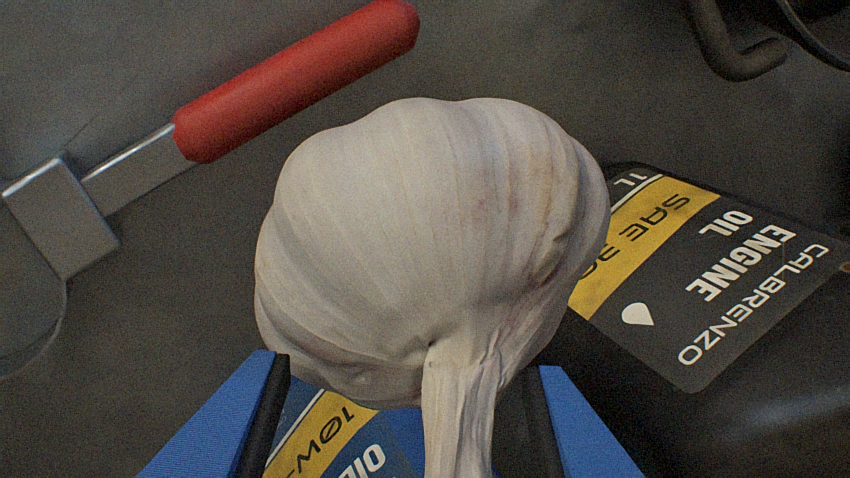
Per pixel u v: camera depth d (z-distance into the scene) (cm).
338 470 23.4
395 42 25.9
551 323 10.6
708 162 36.2
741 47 34.8
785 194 39.1
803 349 18.7
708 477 18.8
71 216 24.0
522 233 9.3
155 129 26.1
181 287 28.4
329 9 27.1
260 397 9.0
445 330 9.5
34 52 23.7
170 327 28.7
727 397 18.9
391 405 10.8
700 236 25.2
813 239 22.3
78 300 27.0
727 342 20.5
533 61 30.9
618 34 32.0
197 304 28.9
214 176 27.5
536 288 9.8
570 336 25.1
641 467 34.9
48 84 24.2
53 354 27.3
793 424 17.6
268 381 9.4
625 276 25.5
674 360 21.2
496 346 9.7
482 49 29.8
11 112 24.0
